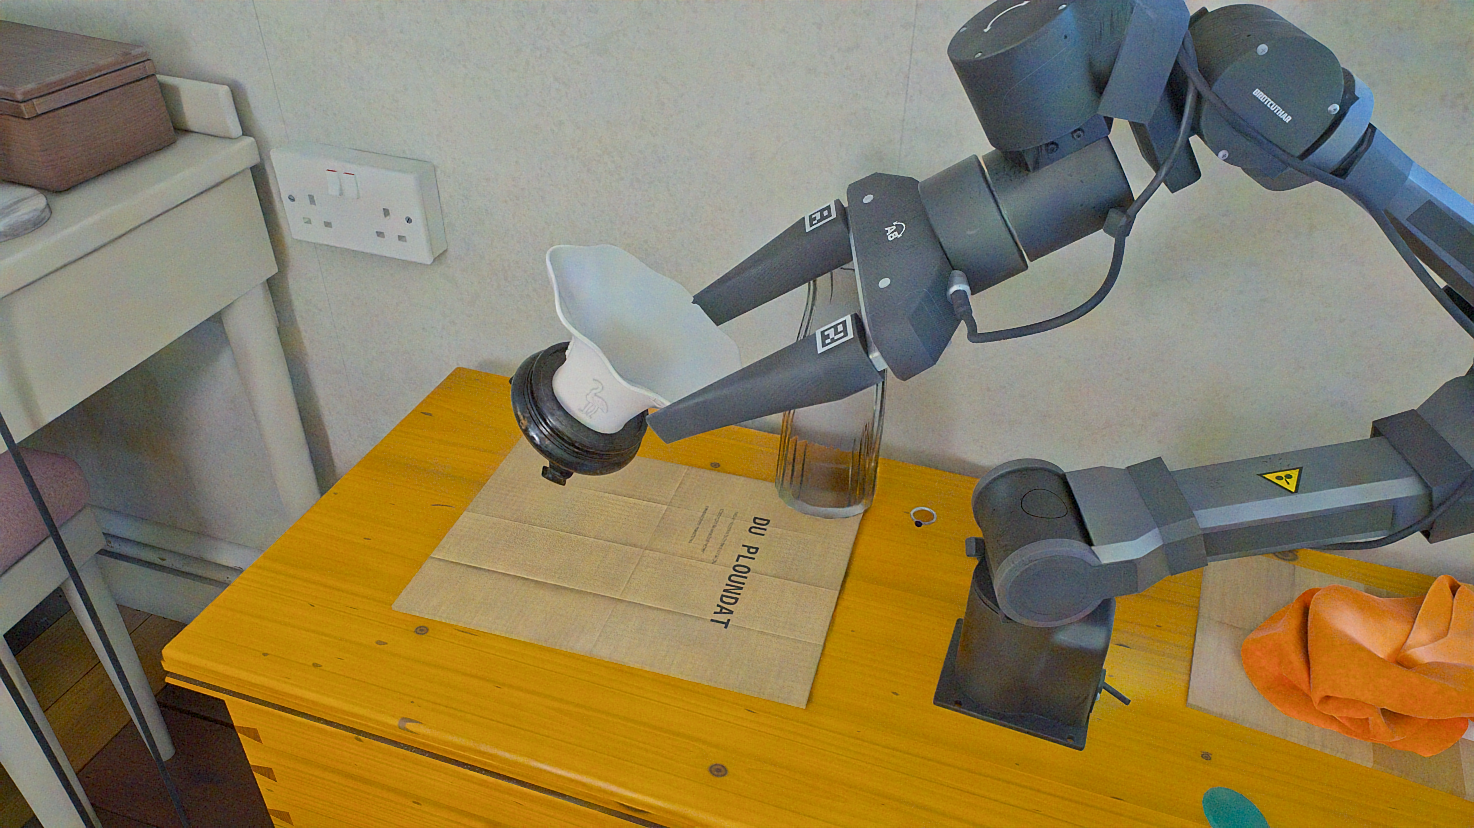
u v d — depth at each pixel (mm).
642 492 846
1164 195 748
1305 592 746
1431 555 837
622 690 690
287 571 774
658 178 871
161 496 1362
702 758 649
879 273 495
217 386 1204
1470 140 672
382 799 768
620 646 715
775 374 495
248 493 1299
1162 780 644
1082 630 631
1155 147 469
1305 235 734
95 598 1138
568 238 934
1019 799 631
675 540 801
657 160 862
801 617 739
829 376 484
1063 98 446
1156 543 589
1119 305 804
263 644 718
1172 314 795
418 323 1050
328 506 832
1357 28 658
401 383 1105
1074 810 626
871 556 797
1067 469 900
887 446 947
